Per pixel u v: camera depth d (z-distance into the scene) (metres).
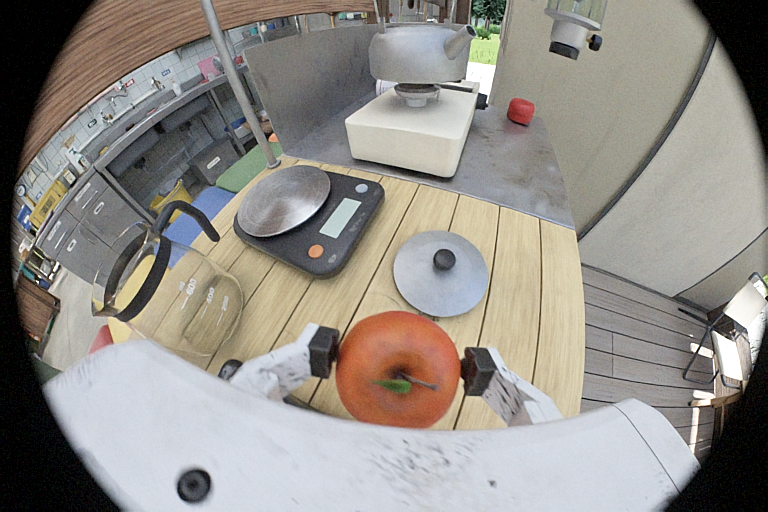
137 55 0.113
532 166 0.316
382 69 0.227
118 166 0.742
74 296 0.860
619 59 0.308
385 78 0.235
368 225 0.235
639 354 0.629
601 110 0.450
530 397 0.056
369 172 0.316
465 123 0.261
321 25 1.559
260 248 0.213
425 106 0.302
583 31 0.153
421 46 0.191
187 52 1.085
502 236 0.231
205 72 1.335
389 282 0.205
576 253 0.211
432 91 0.269
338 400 0.143
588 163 0.605
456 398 0.140
